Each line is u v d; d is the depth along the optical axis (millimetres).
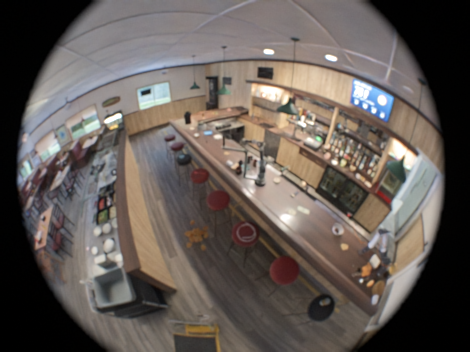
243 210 2804
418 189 1256
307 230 1358
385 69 625
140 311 915
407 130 1165
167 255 2065
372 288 606
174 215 2744
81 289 939
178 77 5912
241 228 1754
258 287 1708
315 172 3112
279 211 1583
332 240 1214
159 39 1097
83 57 531
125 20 392
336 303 1209
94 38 373
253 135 4543
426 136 692
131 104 5207
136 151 4782
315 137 3093
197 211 2857
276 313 1336
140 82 4937
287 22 705
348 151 2595
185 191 3286
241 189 1818
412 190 1573
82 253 1565
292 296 1521
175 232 2442
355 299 607
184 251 2163
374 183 2126
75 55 387
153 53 1757
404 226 1462
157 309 1205
